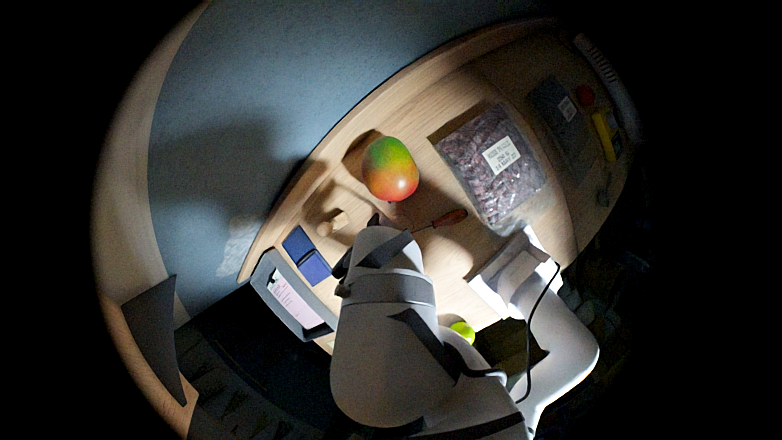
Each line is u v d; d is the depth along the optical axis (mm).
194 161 92
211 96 60
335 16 59
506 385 540
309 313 485
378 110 243
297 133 197
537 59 120
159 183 61
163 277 116
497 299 309
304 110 166
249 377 782
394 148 241
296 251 441
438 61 172
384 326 80
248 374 742
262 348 1106
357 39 100
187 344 459
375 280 102
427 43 141
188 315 269
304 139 221
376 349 71
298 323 550
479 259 317
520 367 612
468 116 248
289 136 190
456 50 151
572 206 210
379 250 109
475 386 65
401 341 74
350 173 343
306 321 506
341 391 60
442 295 362
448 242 327
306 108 165
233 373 692
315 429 727
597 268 483
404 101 261
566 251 238
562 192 215
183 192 100
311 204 388
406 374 60
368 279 105
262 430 410
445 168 291
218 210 181
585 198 186
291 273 451
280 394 860
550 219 242
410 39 124
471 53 168
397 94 225
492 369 67
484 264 316
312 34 70
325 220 389
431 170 300
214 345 731
